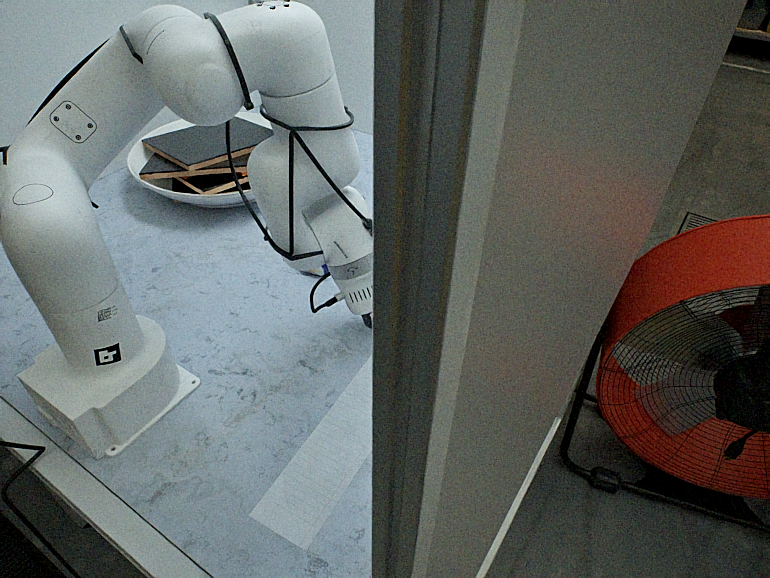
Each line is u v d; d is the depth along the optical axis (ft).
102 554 4.113
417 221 0.370
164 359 2.000
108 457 1.927
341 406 2.113
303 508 1.796
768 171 8.982
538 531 4.314
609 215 0.902
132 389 1.879
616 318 3.891
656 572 4.094
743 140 9.867
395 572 0.739
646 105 0.757
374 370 0.478
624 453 4.869
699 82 1.638
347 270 2.136
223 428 2.028
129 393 1.875
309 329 2.432
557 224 0.524
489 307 0.414
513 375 0.665
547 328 0.775
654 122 0.944
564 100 0.367
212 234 2.973
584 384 4.129
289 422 2.054
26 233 1.482
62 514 4.342
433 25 0.285
